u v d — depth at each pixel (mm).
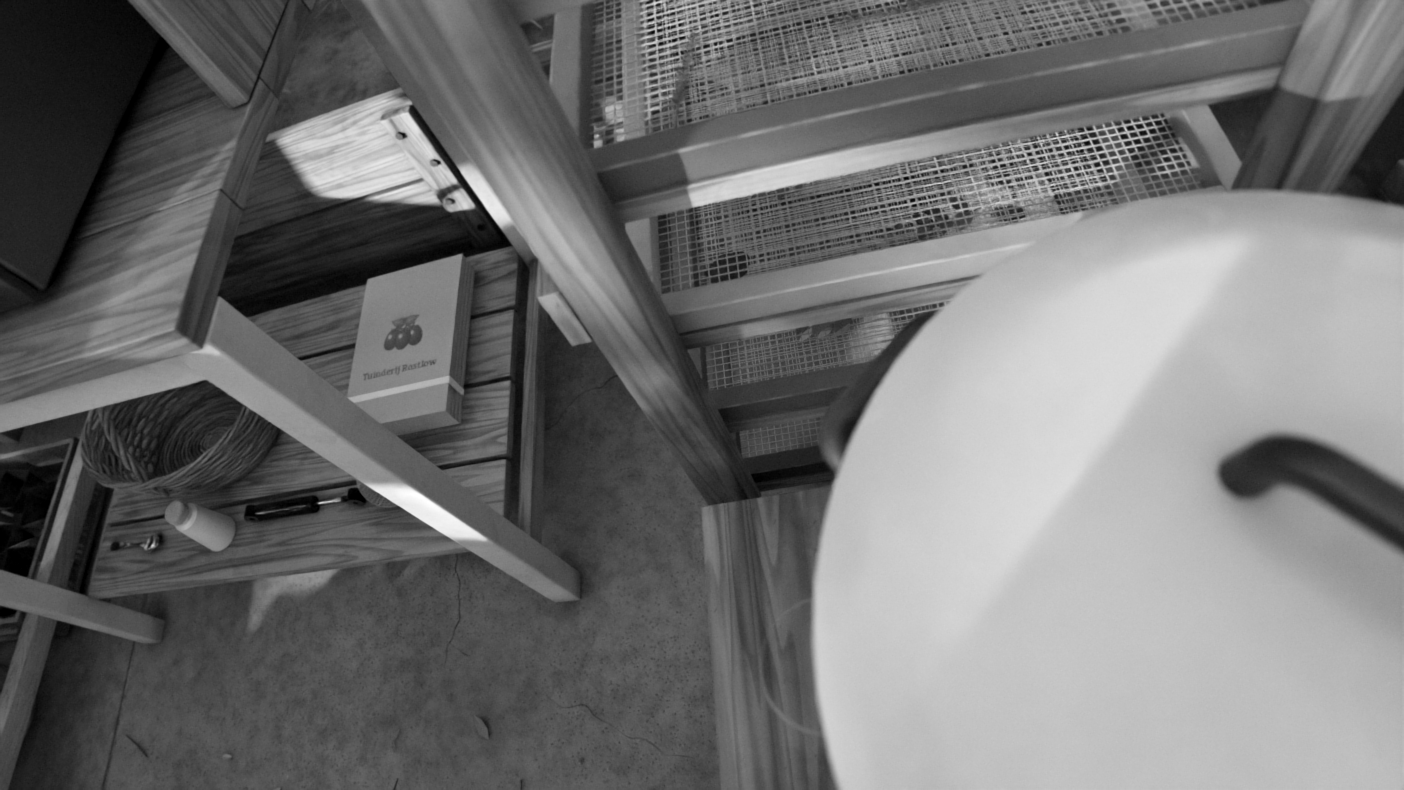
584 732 1129
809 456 880
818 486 1210
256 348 623
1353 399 238
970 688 244
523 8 374
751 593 703
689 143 469
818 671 282
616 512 1279
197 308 565
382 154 1413
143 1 557
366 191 1491
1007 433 277
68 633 1472
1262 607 218
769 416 767
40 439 1774
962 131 461
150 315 555
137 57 718
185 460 1337
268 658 1322
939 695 248
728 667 678
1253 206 307
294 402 660
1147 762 215
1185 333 271
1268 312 266
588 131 525
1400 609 206
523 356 1473
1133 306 285
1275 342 258
